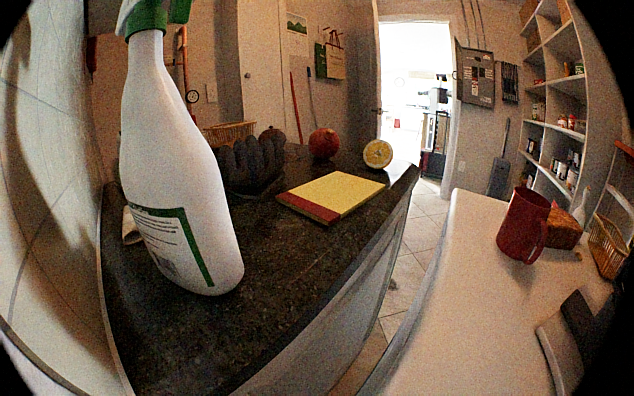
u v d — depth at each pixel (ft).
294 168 1.426
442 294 0.634
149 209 0.373
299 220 0.835
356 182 1.088
